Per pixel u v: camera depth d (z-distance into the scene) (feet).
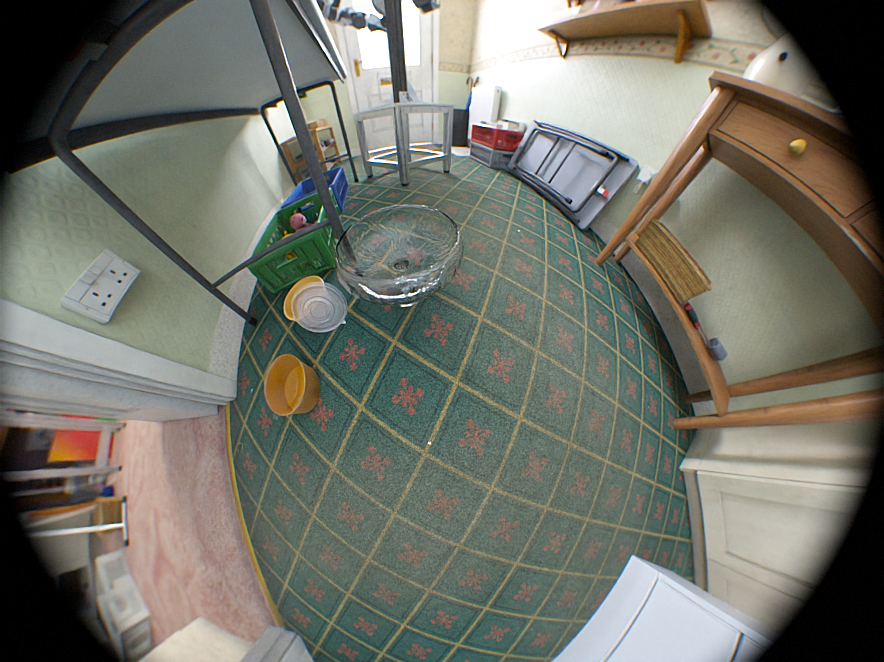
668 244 0.841
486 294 1.634
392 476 1.000
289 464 0.944
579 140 1.432
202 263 0.857
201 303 0.869
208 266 0.944
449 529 0.806
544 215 2.399
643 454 0.850
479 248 1.906
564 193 2.306
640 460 0.831
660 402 1.055
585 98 0.943
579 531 0.652
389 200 2.455
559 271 1.812
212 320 1.007
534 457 1.035
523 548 0.668
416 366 1.356
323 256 1.582
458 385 1.296
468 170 3.220
